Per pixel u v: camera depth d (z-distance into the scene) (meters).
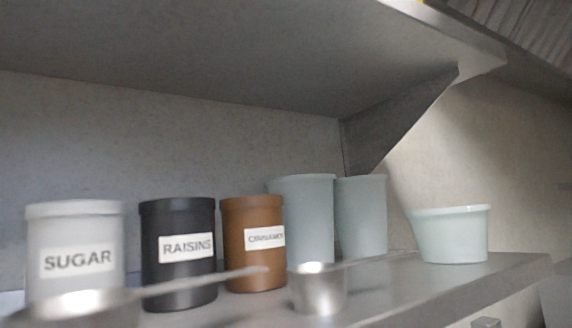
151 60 0.386
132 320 0.174
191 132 0.496
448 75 0.490
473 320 0.815
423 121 0.873
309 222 0.590
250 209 0.366
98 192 0.410
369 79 0.497
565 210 1.361
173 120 0.484
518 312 0.963
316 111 0.623
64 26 0.311
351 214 0.653
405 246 0.729
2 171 0.362
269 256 0.362
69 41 0.335
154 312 0.305
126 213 0.312
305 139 0.623
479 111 1.080
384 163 0.744
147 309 0.307
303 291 0.256
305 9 0.318
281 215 0.393
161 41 0.349
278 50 0.389
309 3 0.309
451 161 0.915
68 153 0.400
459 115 0.995
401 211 0.745
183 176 0.476
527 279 0.381
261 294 0.343
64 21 0.303
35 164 0.380
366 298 0.288
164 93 0.484
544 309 0.827
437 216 0.823
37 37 0.323
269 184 0.557
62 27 0.312
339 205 0.640
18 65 0.370
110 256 0.282
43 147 0.387
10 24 0.301
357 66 0.450
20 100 0.383
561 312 0.798
